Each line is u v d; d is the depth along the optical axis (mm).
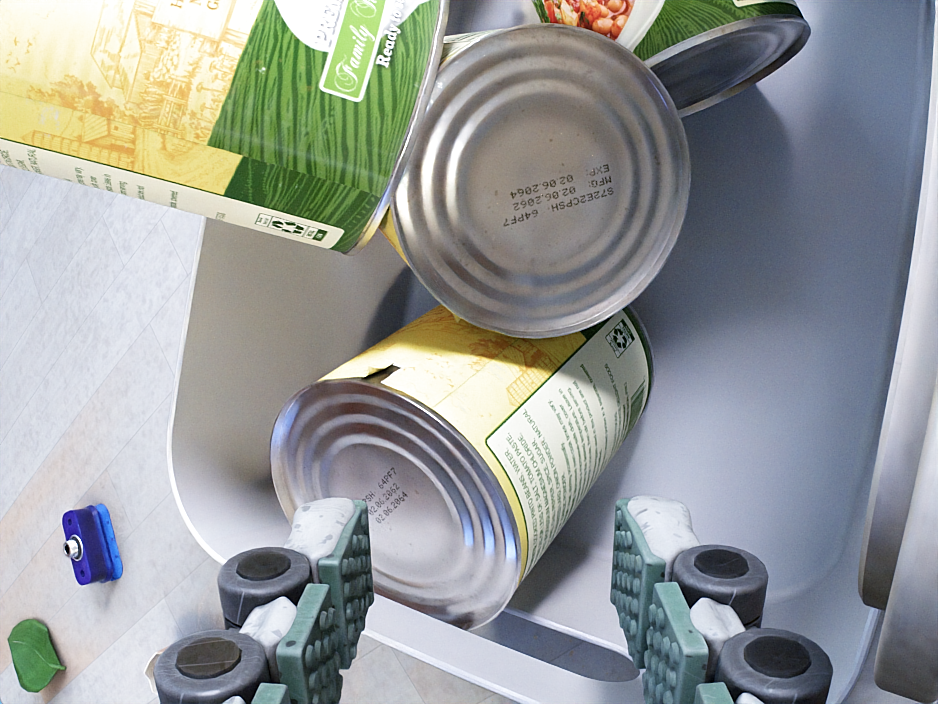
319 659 100
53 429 433
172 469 208
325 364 266
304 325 252
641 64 164
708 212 249
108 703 402
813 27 233
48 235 446
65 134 139
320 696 98
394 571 192
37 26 124
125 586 394
